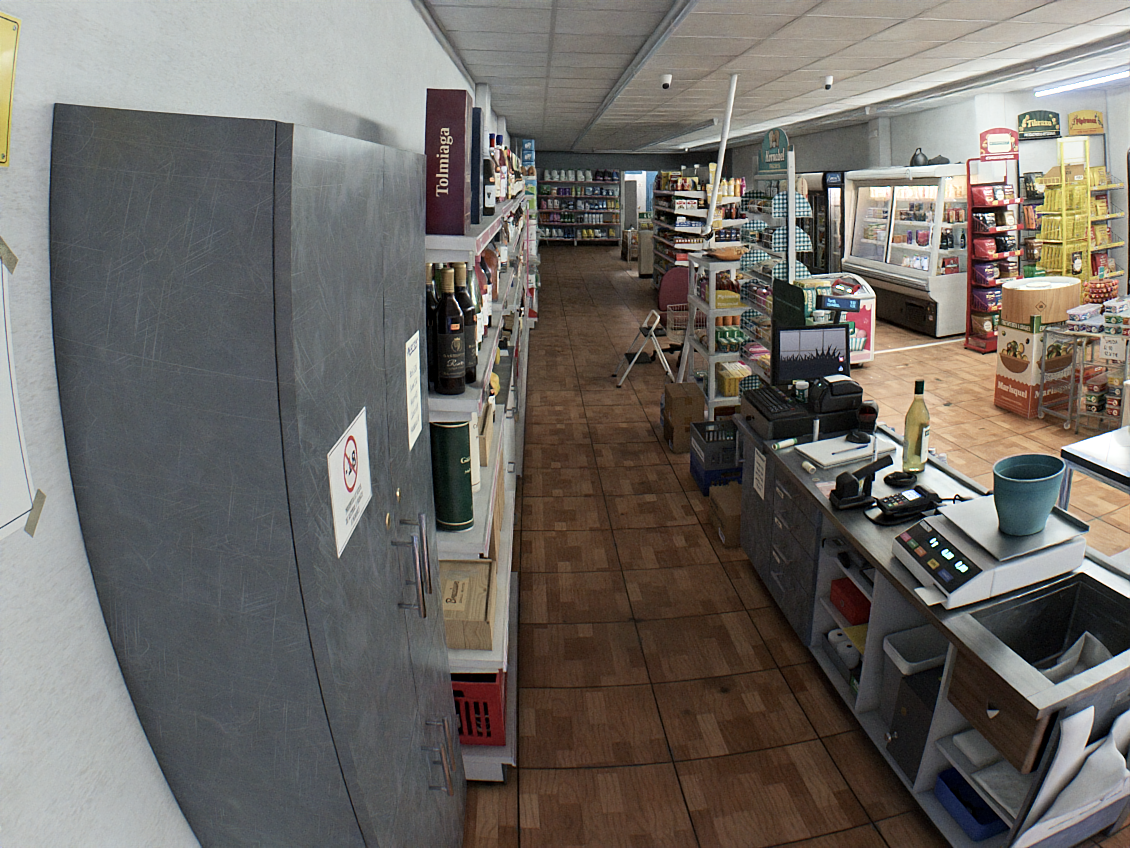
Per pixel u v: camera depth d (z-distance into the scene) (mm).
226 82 1132
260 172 649
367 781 516
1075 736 687
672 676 1851
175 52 940
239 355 607
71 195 612
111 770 345
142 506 548
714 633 2134
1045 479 1259
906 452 2020
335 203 809
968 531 1347
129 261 609
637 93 6818
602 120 9880
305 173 698
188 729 470
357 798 481
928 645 1498
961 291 7051
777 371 2843
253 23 1258
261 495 576
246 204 641
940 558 1305
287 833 437
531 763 1348
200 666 504
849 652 1712
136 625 503
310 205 711
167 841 335
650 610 2328
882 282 8113
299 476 589
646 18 3681
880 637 1514
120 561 524
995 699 909
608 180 19902
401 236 1221
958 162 7810
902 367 5988
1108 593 1052
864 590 1638
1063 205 5049
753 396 2797
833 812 1063
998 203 6371
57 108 628
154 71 875
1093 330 3783
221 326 611
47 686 338
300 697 516
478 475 1754
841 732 1439
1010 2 3318
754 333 4010
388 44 2534
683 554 2835
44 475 494
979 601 1162
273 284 630
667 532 3081
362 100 2147
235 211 638
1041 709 728
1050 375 4152
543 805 1154
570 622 2224
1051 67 4956
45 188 603
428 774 812
